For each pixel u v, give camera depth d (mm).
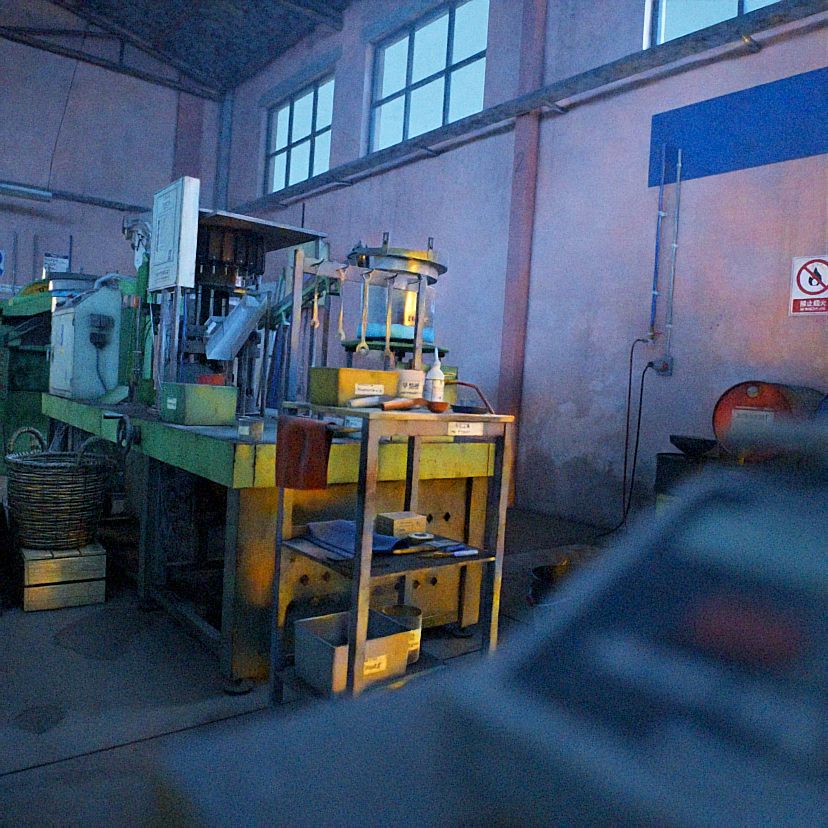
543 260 4943
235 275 2993
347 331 6962
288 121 8301
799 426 194
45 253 8192
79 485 2383
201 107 9222
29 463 2302
